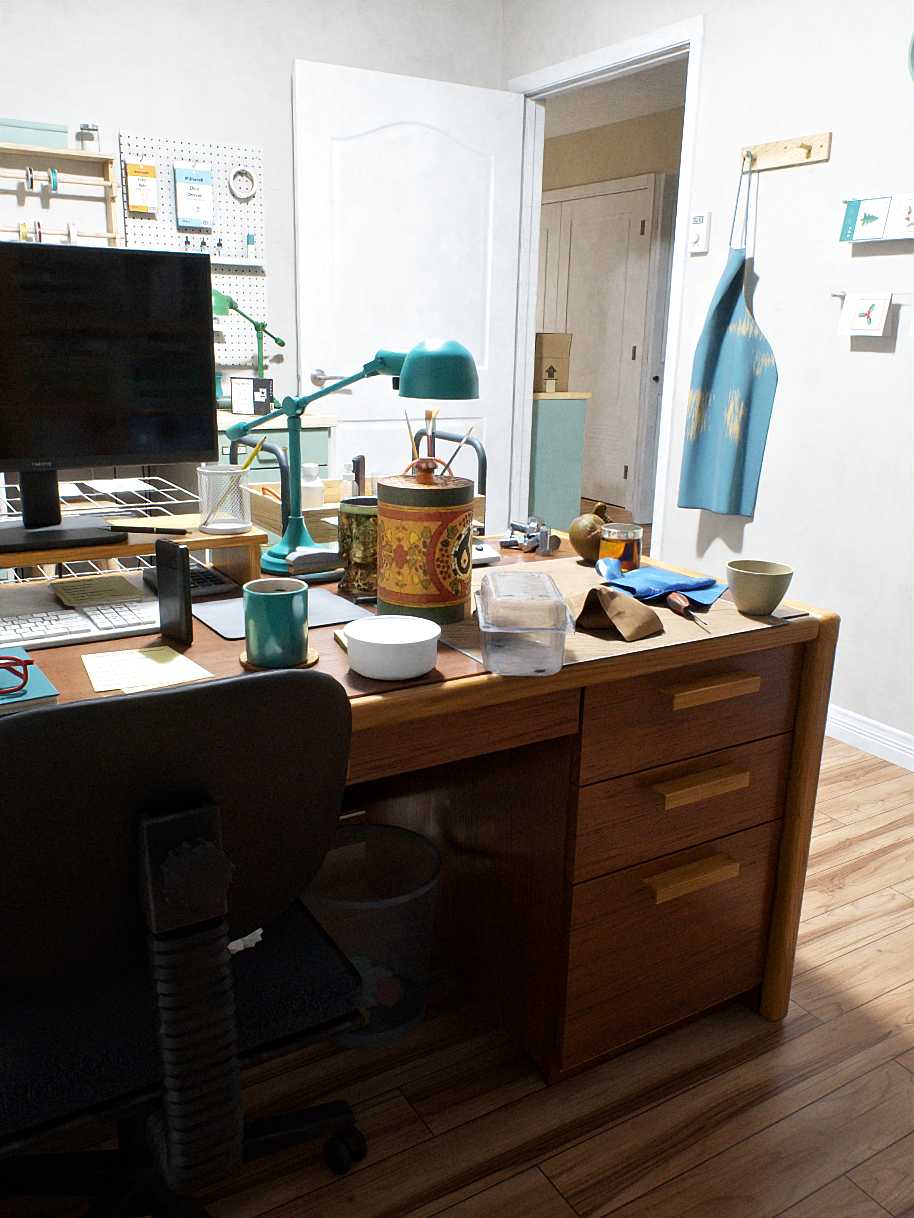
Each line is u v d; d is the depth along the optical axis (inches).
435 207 149.93
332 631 54.87
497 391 162.96
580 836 55.29
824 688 61.47
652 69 198.91
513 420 167.80
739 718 59.80
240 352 145.83
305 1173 55.39
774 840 64.60
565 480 182.02
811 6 108.24
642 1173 55.89
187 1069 35.35
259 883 39.44
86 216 131.81
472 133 149.75
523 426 169.14
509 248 157.52
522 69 152.35
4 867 33.55
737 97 118.25
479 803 63.49
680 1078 63.08
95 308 57.45
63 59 126.05
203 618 56.19
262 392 127.35
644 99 224.67
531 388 168.08
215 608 58.21
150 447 60.99
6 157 125.49
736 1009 69.65
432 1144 57.55
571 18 141.45
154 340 59.56
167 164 134.47
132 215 133.79
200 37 133.56
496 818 61.91
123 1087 39.21
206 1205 53.24
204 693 33.41
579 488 184.15
